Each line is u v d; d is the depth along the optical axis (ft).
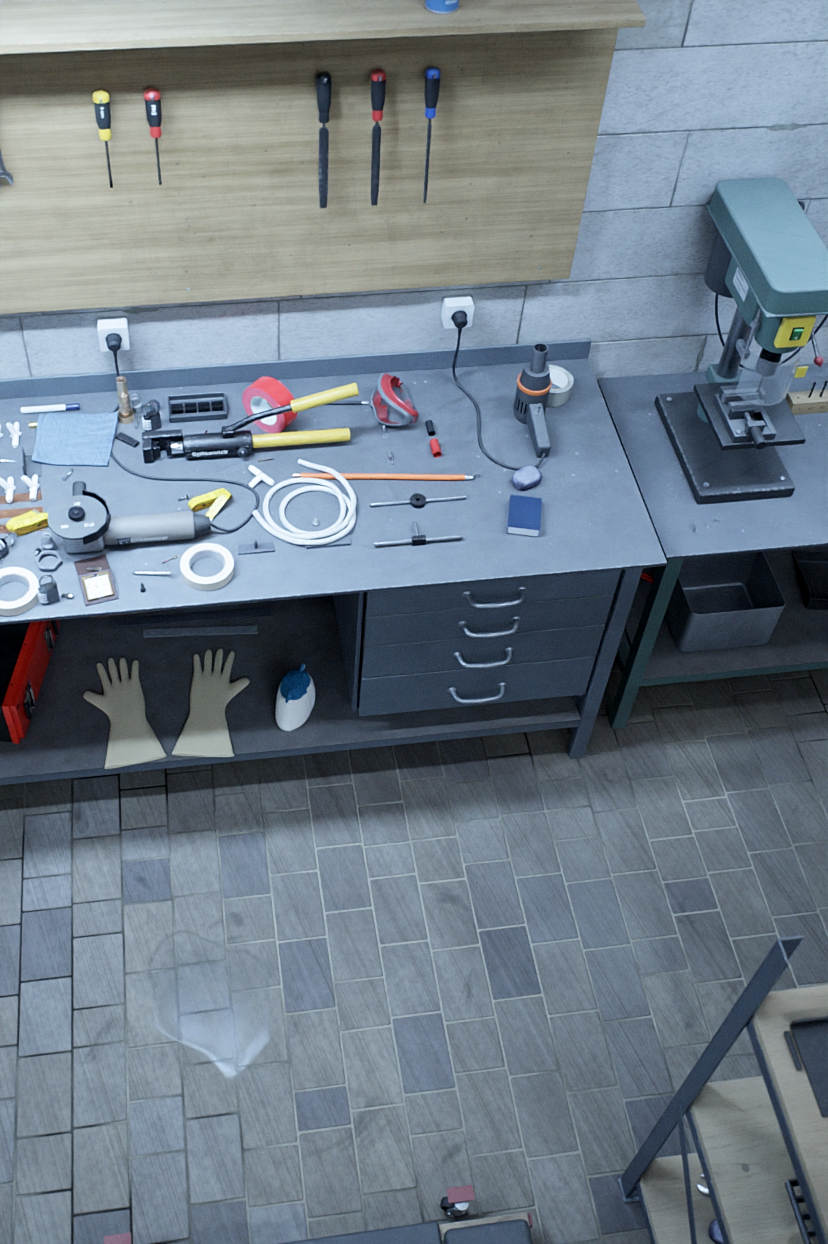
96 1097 9.731
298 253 9.679
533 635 10.283
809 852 11.225
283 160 9.068
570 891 10.925
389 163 9.201
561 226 9.817
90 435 10.202
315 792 11.475
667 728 12.014
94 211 9.172
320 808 11.372
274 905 10.773
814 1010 6.805
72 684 11.360
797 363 11.436
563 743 11.878
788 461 10.624
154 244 9.448
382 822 11.298
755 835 11.318
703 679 11.559
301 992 10.296
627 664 11.368
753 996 6.722
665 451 10.659
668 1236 8.770
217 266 9.669
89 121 8.648
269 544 9.511
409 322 10.483
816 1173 6.280
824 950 10.649
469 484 9.991
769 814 11.458
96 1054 9.939
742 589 12.098
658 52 8.968
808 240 9.272
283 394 10.026
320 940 10.582
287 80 8.617
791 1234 7.390
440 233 9.716
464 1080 9.889
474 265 9.985
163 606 9.134
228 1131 9.599
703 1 8.722
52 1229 9.139
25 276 9.507
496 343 10.779
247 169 9.083
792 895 10.957
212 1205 9.272
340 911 10.759
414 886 10.918
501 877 10.992
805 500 10.341
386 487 9.945
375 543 9.507
